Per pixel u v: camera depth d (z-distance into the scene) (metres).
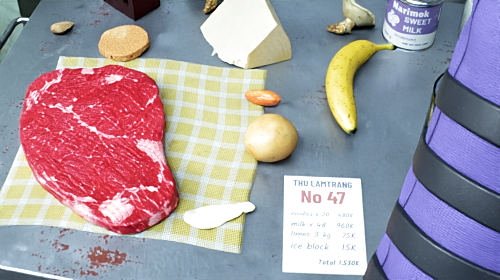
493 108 0.255
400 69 0.870
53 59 0.876
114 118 0.772
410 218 0.296
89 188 0.700
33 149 0.739
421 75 0.863
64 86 0.811
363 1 0.977
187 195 0.718
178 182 0.731
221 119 0.799
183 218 0.696
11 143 0.769
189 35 0.913
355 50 0.844
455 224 0.272
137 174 0.713
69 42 0.902
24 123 0.767
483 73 0.263
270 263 0.661
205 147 0.768
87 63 0.868
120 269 0.652
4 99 0.821
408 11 0.851
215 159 0.755
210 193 0.721
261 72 0.859
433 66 0.876
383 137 0.783
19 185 0.723
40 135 0.752
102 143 0.745
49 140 0.747
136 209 0.682
